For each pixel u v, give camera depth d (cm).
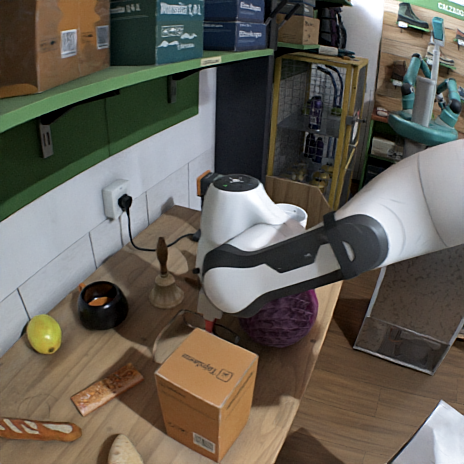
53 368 64.5
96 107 77.2
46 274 77.1
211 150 141.2
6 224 63.0
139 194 105.0
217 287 45.9
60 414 55.9
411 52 267.2
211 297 47.5
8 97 38.4
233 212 52.7
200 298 63.8
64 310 78.6
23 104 33.2
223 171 146.4
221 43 77.8
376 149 296.4
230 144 139.2
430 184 31.8
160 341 73.4
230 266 44.6
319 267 38.4
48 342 64.0
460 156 29.8
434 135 203.0
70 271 84.9
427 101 202.8
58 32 37.6
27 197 65.8
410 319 153.7
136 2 47.9
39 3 31.5
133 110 90.0
